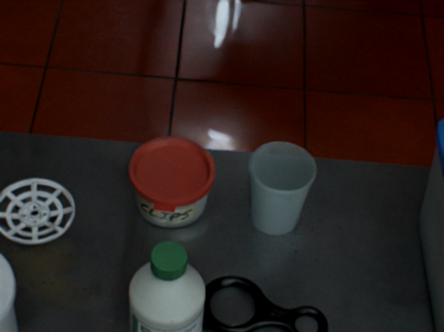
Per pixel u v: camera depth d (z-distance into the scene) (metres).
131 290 0.897
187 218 1.090
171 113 2.395
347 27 2.652
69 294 1.034
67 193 1.103
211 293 1.036
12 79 2.432
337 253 1.094
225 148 2.332
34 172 1.139
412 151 2.369
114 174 1.146
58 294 1.033
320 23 2.654
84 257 1.066
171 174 1.084
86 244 1.078
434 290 1.037
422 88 2.516
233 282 1.047
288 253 1.089
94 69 2.476
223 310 1.035
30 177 1.134
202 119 2.389
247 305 1.041
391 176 1.175
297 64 2.542
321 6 2.702
